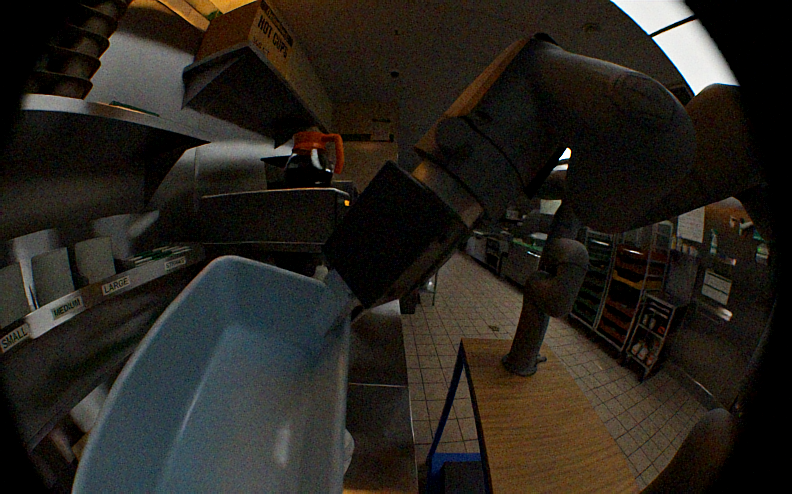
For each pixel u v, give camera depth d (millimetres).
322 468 89
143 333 437
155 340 93
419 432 1274
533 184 132
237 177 931
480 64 1336
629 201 71
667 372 1011
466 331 2637
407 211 120
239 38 405
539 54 74
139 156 350
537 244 3982
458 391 1655
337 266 144
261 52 472
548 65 71
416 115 2735
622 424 833
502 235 5244
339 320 175
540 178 129
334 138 591
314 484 87
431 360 2092
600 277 2344
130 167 348
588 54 677
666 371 1033
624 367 1453
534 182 132
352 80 1848
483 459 344
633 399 1000
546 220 4174
